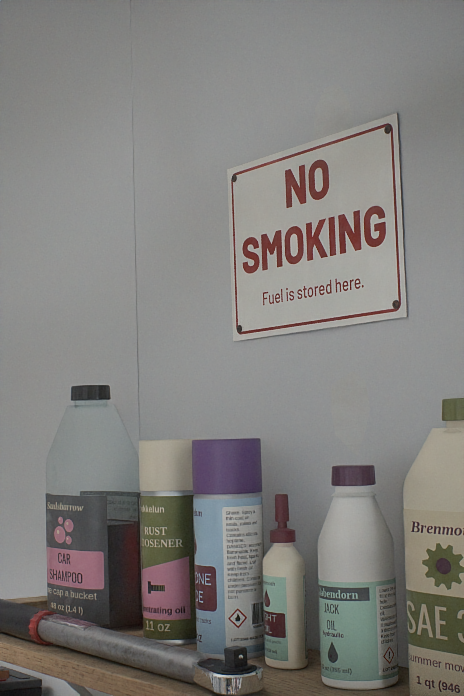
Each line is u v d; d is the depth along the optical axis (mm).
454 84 1004
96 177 1471
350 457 1098
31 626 1184
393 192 1056
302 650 1036
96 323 1464
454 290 1000
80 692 1366
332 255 1119
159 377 1353
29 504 1597
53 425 1548
